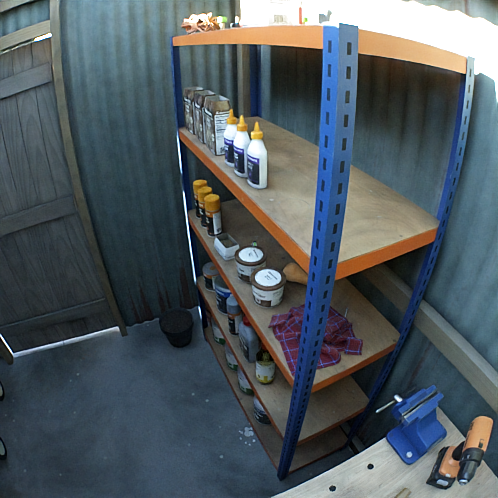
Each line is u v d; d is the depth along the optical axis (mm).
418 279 900
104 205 1799
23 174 1491
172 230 2079
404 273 1056
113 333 2257
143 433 1643
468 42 559
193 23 1044
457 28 558
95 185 1719
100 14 1219
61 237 1781
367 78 951
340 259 653
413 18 668
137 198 1866
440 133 770
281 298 1154
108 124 1566
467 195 739
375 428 1377
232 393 1889
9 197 1509
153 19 1355
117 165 1711
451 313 881
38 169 1521
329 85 452
